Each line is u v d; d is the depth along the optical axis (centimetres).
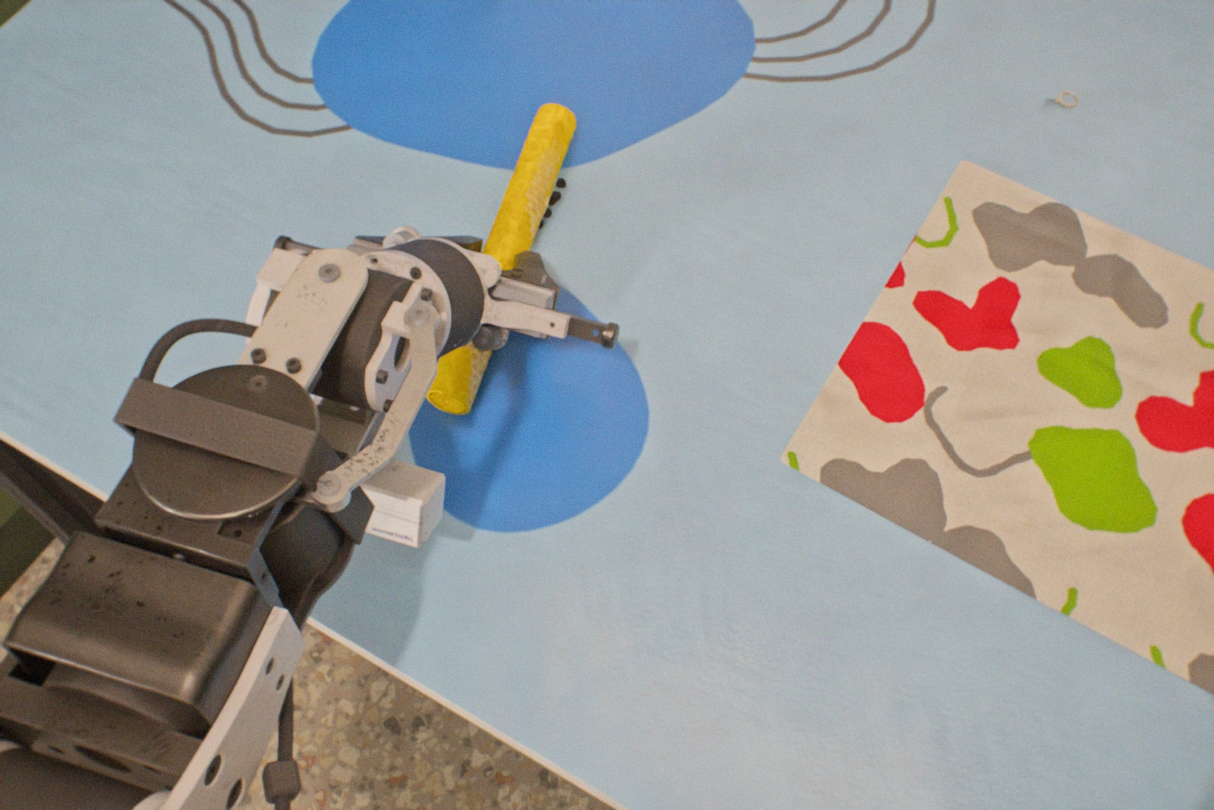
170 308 67.8
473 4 79.5
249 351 43.6
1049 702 57.5
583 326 57.4
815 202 71.8
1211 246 70.6
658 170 72.9
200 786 36.9
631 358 66.5
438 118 74.7
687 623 59.2
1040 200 71.9
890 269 69.5
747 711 57.1
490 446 63.8
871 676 58.0
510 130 74.3
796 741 56.5
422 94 75.7
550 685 57.6
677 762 55.9
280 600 44.9
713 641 58.8
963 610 59.6
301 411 41.7
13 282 68.5
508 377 65.8
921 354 66.7
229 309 67.8
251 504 39.5
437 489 51.2
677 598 59.8
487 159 73.2
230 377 42.4
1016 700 57.5
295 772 40.5
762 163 73.2
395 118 74.7
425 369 44.6
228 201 71.4
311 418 41.5
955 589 60.2
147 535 39.2
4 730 39.4
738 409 65.0
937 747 56.4
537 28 78.5
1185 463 63.6
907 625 59.2
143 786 40.2
